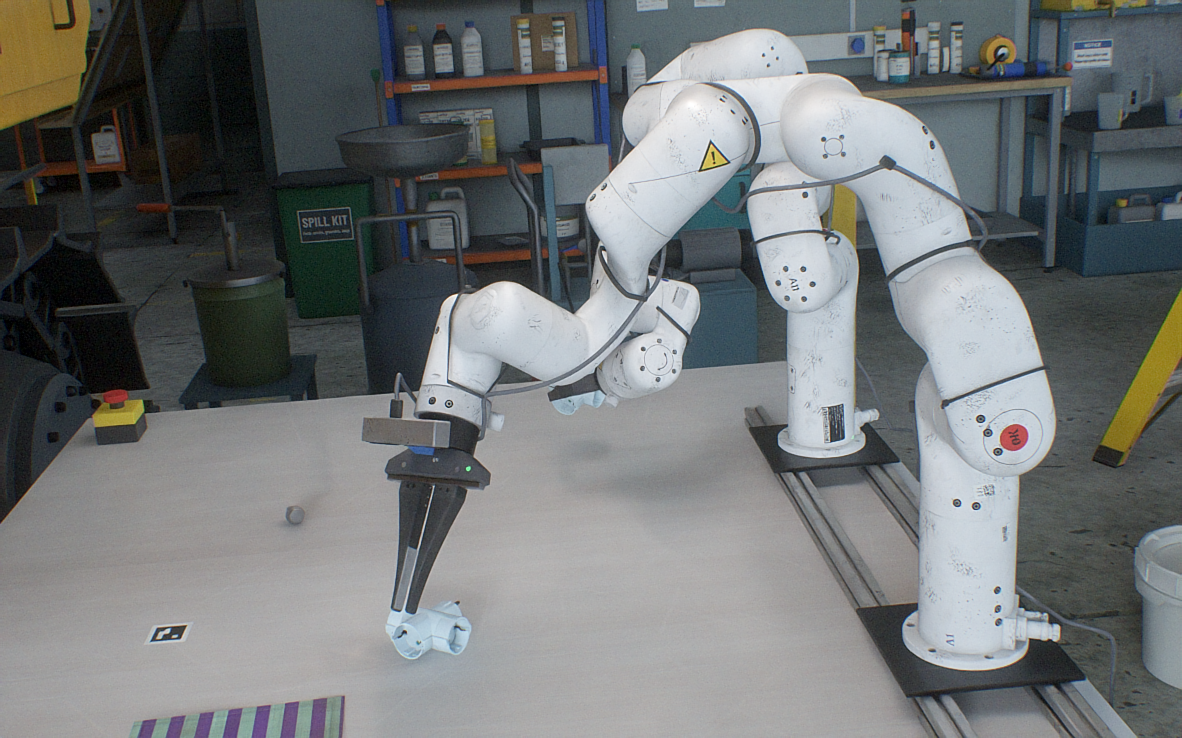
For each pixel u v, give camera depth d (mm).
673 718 1346
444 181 6581
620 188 1240
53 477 2112
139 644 1564
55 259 2801
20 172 5158
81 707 1436
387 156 4098
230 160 10956
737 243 4353
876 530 1740
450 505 1309
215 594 1678
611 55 6427
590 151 4182
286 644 1542
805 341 1869
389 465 1360
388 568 1720
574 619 1558
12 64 2378
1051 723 1291
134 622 1618
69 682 1489
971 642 1336
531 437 2155
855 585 1531
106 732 1385
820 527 1687
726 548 1716
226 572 1738
